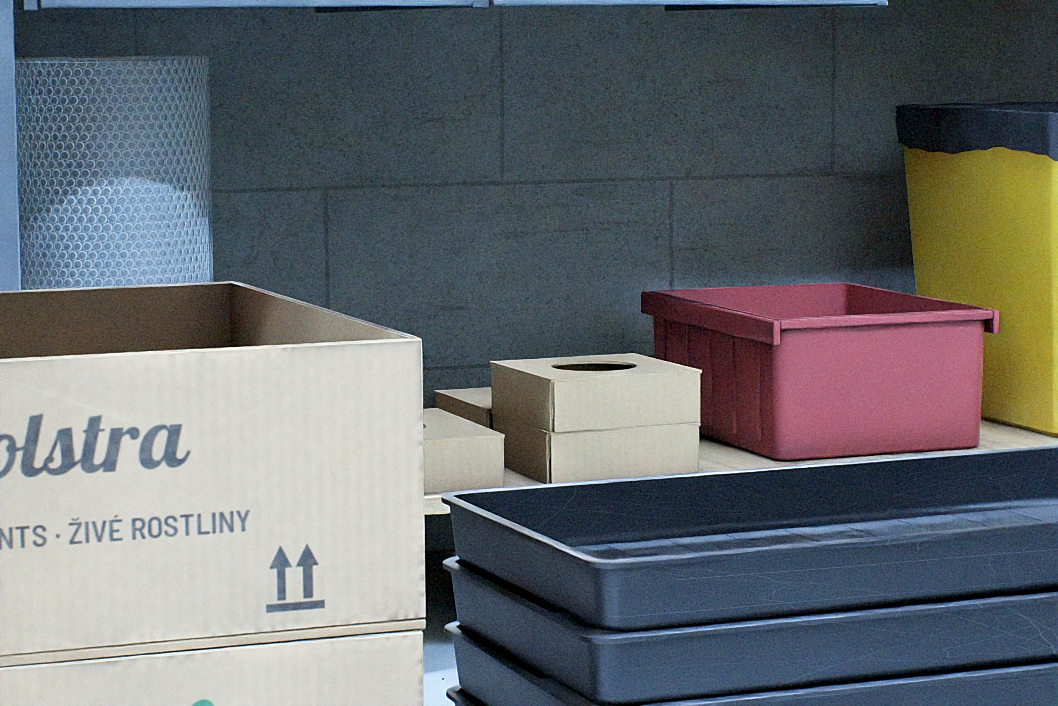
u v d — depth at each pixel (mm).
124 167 2983
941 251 3589
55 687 1417
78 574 1416
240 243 3590
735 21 3805
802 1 3042
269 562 1454
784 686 1638
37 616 1410
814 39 3851
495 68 3689
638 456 3083
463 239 3699
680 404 3097
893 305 3493
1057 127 3283
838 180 3888
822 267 3893
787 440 3197
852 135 3888
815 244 3886
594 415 3057
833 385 3208
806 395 3197
